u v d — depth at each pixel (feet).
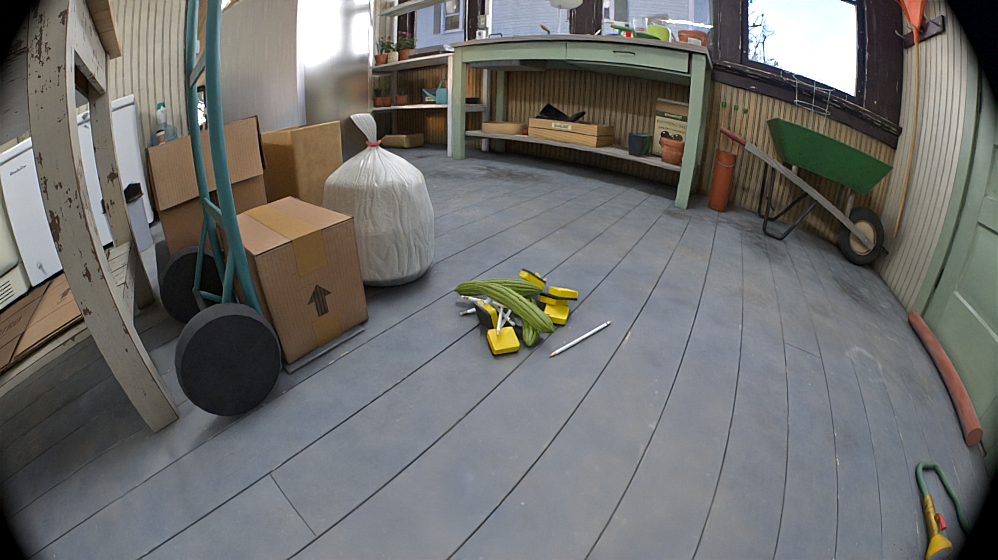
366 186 2.372
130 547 0.651
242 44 4.434
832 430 1.373
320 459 1.430
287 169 2.953
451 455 1.533
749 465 1.337
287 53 4.424
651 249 3.688
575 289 2.884
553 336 2.341
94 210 3.349
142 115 4.569
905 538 0.503
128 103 3.249
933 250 1.969
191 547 0.826
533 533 1.189
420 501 1.307
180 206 1.951
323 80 5.290
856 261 3.855
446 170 6.811
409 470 1.443
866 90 3.039
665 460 1.461
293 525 1.099
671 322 2.487
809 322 2.445
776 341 2.230
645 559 1.029
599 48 4.951
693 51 3.977
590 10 6.101
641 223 4.446
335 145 3.147
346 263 2.115
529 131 6.867
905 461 0.909
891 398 1.415
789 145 3.761
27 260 2.084
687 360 2.105
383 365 2.049
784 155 3.981
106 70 1.222
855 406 1.478
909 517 0.586
